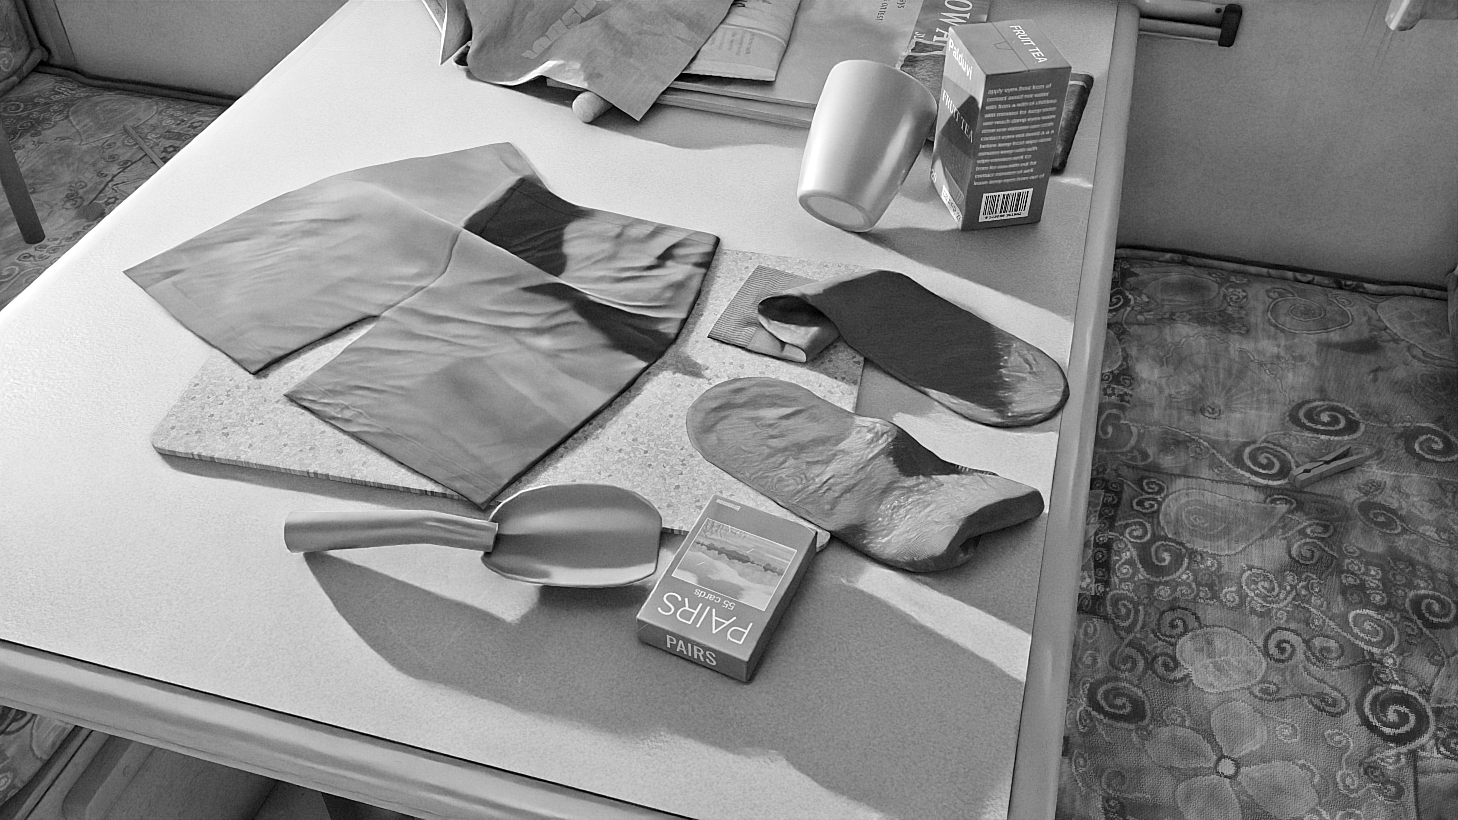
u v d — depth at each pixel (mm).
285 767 629
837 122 901
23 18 1610
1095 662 999
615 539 712
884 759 624
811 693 651
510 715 640
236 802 1323
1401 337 1276
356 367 820
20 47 1610
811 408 796
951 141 941
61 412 797
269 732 633
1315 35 1226
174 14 1573
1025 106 885
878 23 1173
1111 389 1230
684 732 634
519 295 861
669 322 856
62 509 738
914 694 651
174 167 1004
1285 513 1099
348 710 641
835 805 605
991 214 941
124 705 645
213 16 1559
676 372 823
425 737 630
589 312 843
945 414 804
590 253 912
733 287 889
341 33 1166
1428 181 1288
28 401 804
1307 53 1239
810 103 1064
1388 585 1038
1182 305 1321
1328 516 1096
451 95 1086
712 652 648
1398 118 1256
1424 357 1253
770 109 1064
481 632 677
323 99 1079
